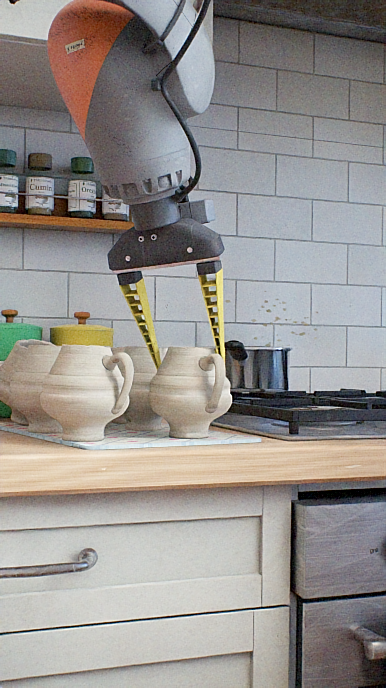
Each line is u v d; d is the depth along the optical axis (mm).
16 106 1494
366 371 1730
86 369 953
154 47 857
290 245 1671
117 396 962
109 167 936
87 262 1530
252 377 1388
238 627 1001
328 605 1012
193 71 882
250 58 1643
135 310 1042
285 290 1667
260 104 1650
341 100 1712
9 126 1485
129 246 998
